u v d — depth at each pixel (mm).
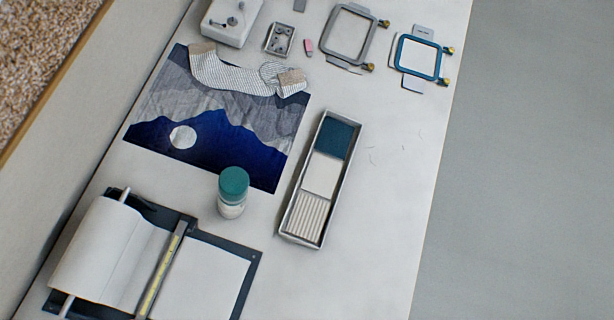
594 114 2406
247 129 1034
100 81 818
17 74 563
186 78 1057
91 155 899
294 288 917
